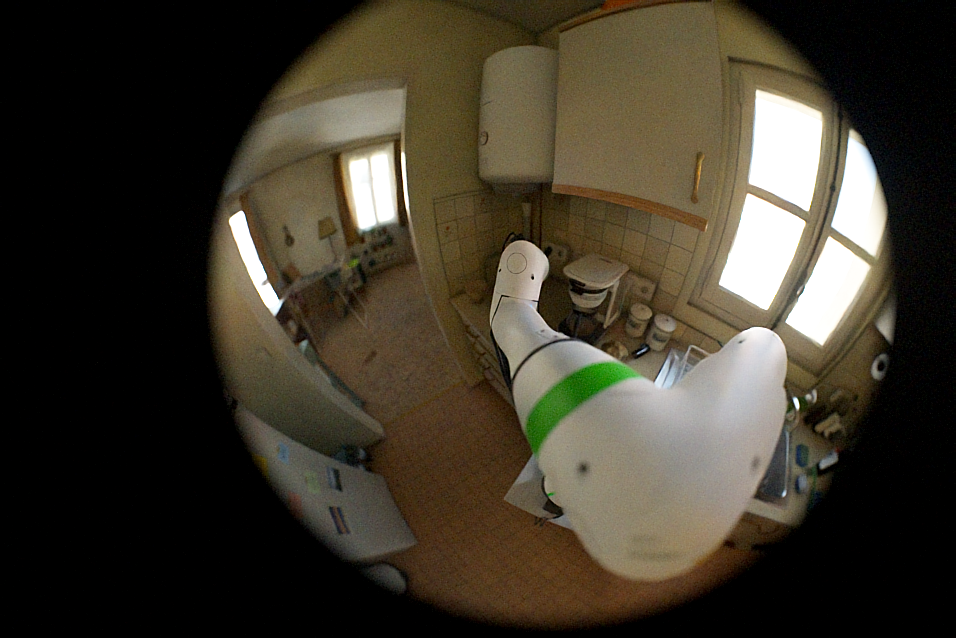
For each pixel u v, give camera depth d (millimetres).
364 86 233
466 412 1255
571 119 452
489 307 997
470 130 685
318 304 1172
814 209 200
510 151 569
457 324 1146
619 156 425
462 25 260
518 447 1067
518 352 231
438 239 853
